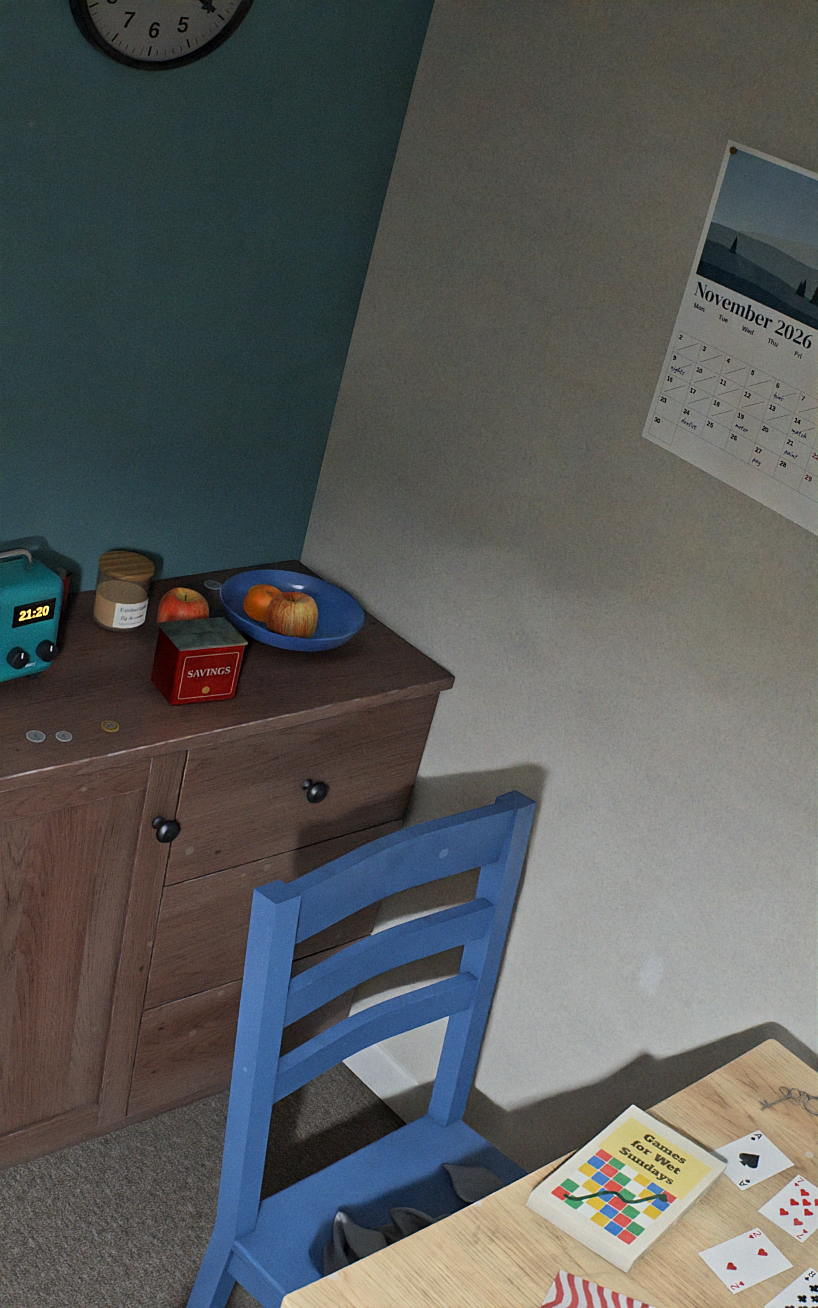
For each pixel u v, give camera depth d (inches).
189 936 86.55
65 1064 85.45
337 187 86.06
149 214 78.60
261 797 84.51
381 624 93.74
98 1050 86.84
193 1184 91.45
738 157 70.01
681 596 77.67
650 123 73.54
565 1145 90.47
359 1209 70.23
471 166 83.25
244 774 82.56
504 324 83.57
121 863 80.04
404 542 92.58
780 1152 62.62
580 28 75.55
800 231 68.29
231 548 95.67
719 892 78.75
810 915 74.51
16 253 74.40
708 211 72.00
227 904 87.37
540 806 87.63
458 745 91.93
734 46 68.75
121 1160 91.70
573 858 86.32
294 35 78.16
